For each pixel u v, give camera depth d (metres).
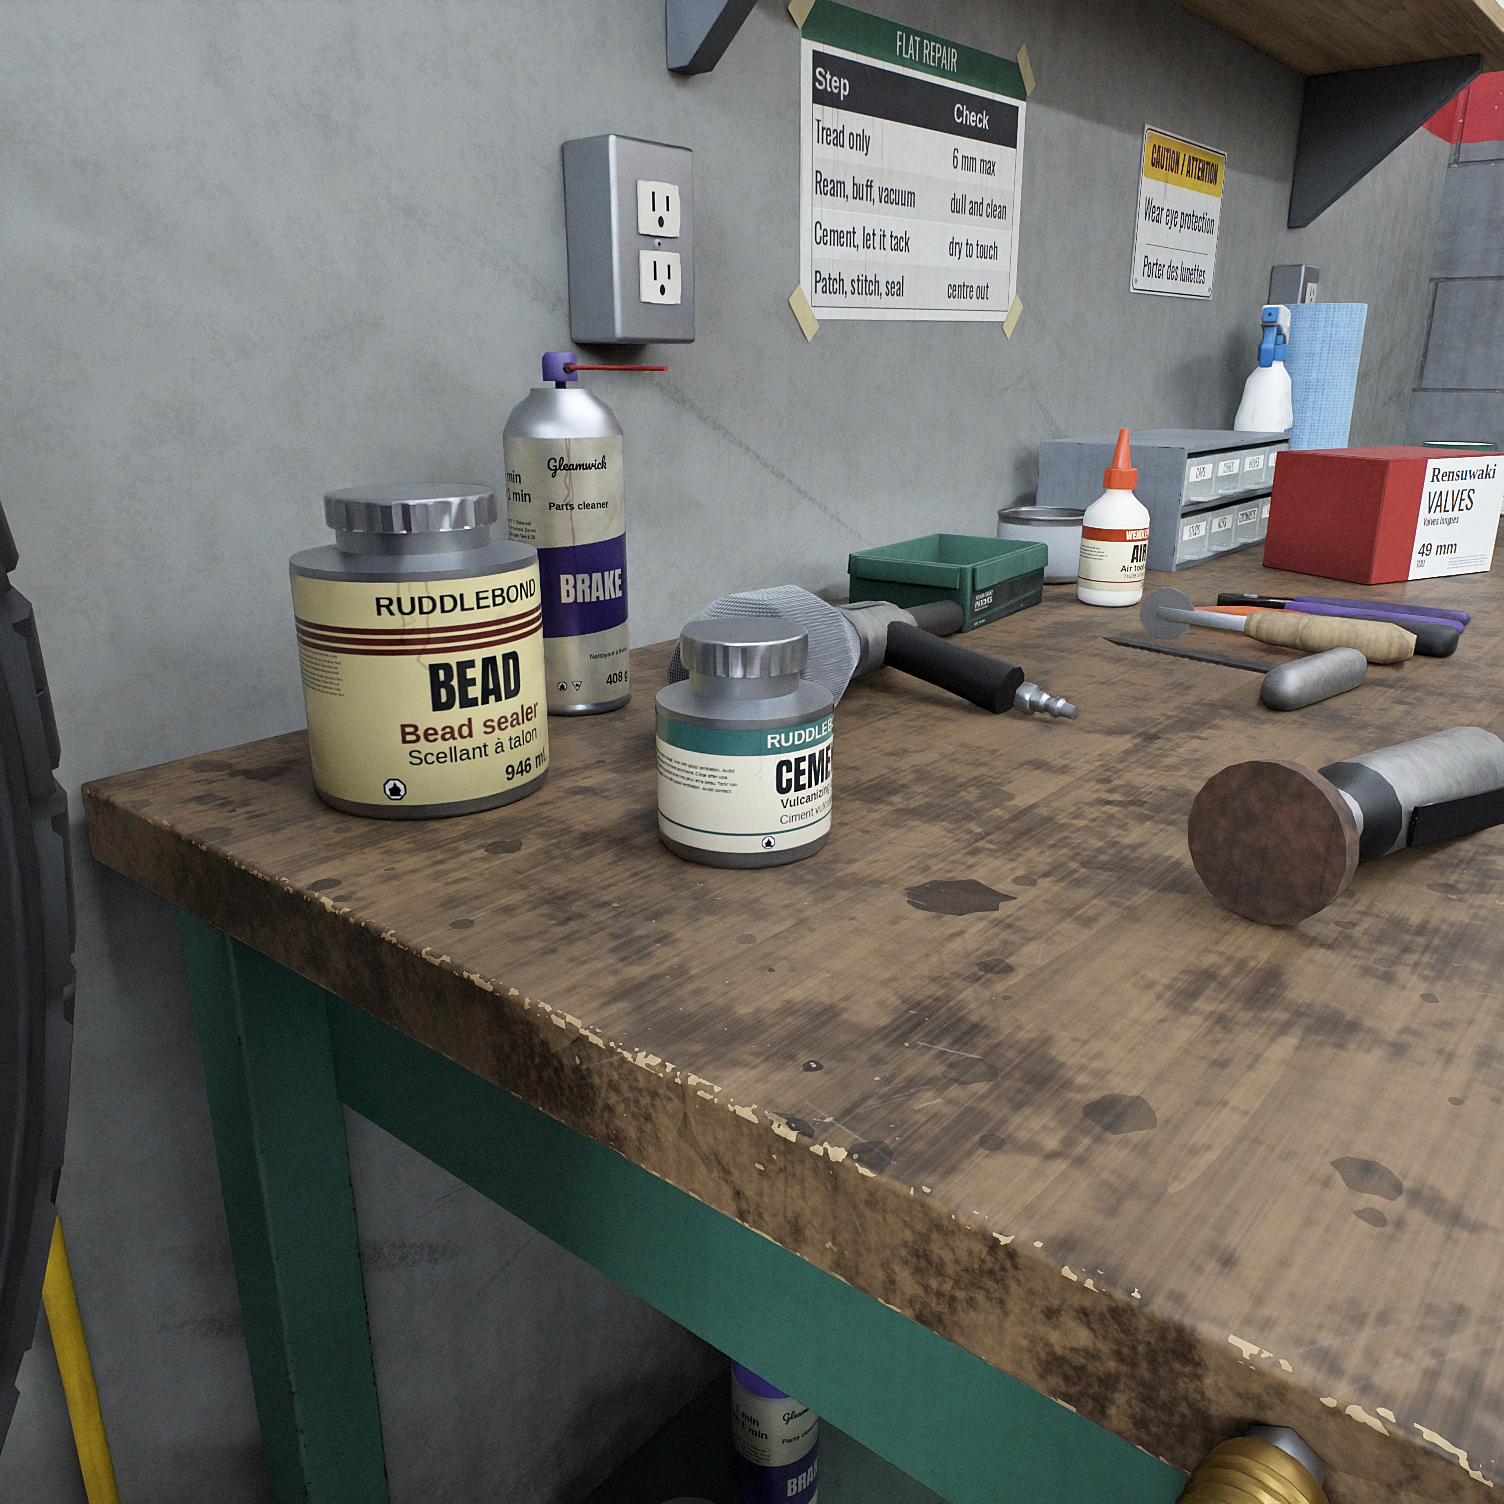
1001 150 1.107
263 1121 0.610
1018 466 1.251
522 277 0.733
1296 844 0.419
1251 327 1.682
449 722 0.522
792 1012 0.376
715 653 0.467
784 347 0.931
